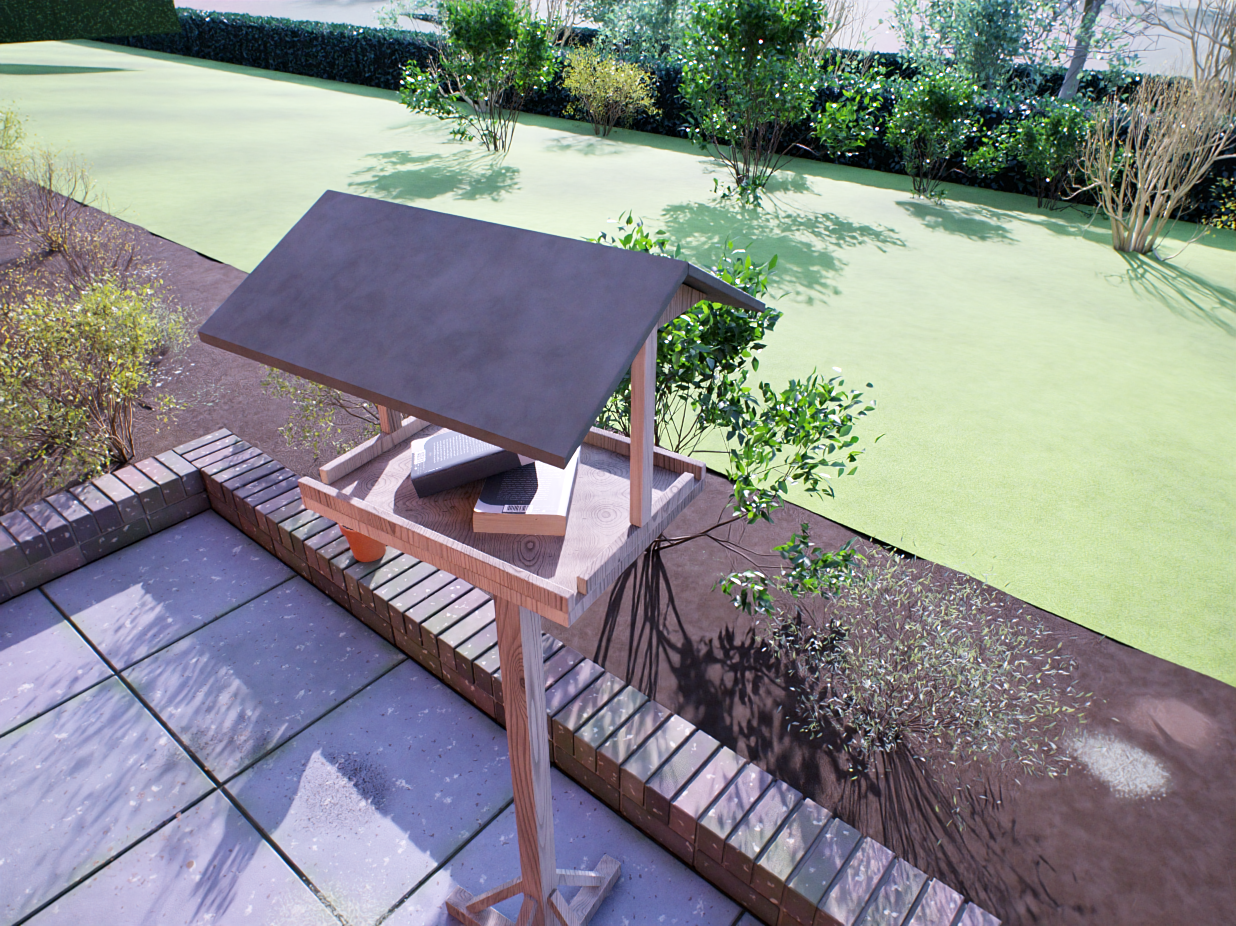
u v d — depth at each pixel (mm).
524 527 990
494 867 1932
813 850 1786
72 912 1835
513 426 729
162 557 2890
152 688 2386
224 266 5460
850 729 2285
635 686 2414
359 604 2589
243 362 4234
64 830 2004
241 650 2516
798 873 1739
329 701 2350
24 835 1992
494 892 1689
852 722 2304
